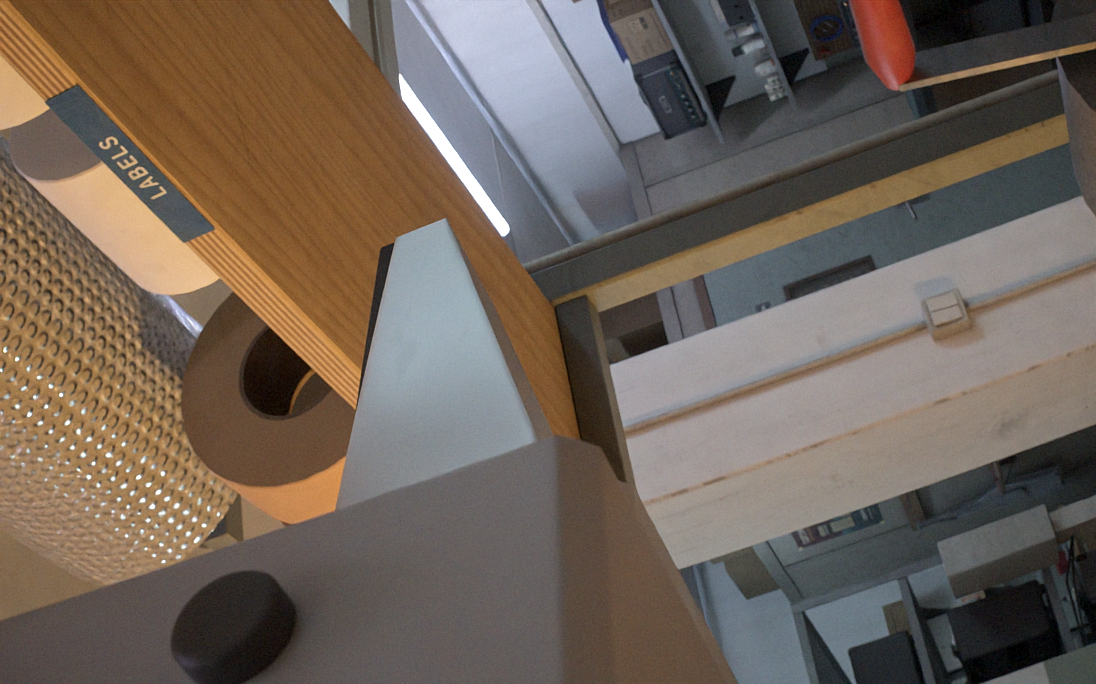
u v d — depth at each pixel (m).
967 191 6.284
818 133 6.735
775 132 6.818
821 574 7.227
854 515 6.734
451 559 0.064
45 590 2.356
